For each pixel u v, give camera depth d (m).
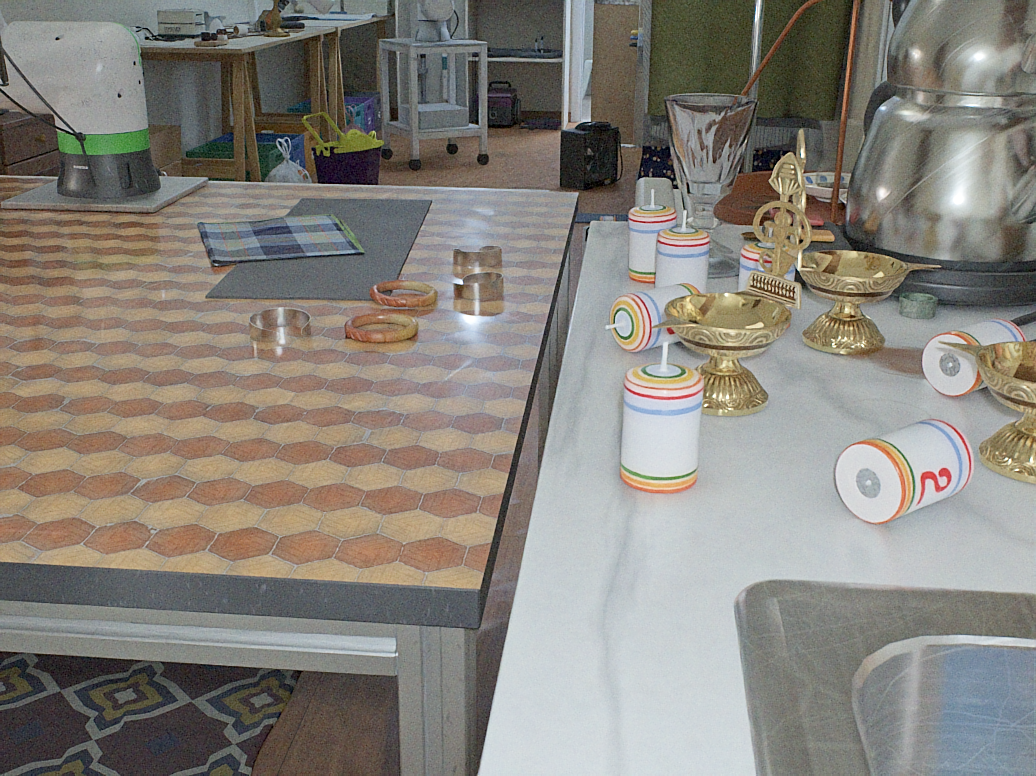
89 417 0.959
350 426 0.946
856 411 0.690
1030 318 0.854
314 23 6.858
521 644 0.454
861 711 0.438
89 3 5.051
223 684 1.923
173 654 0.757
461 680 0.743
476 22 8.269
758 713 0.408
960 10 0.857
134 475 0.854
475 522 0.789
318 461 0.881
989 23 0.848
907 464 0.537
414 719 0.757
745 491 0.585
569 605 0.481
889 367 0.763
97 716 1.843
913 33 0.884
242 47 5.094
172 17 5.554
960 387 0.705
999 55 0.847
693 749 0.395
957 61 0.858
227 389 1.024
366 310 1.253
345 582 0.715
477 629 0.791
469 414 0.973
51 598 0.739
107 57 1.699
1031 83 0.856
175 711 1.856
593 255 1.042
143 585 0.729
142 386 1.029
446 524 0.785
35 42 1.690
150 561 0.734
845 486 0.560
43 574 0.733
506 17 8.236
